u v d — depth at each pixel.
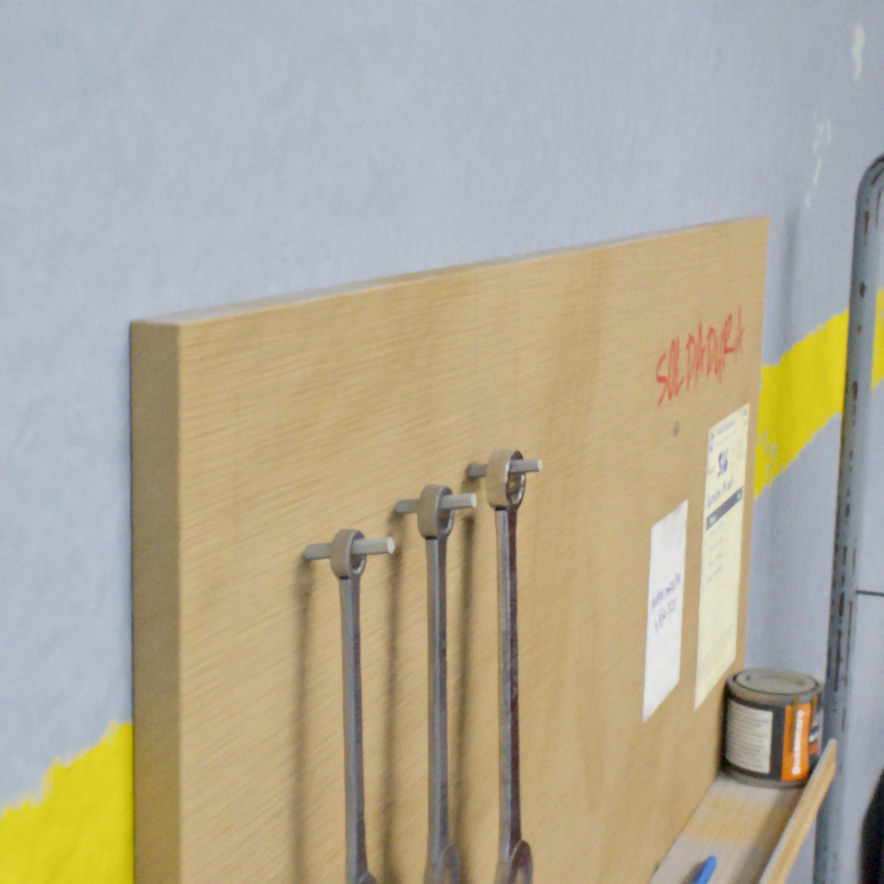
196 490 0.539
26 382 0.480
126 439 0.532
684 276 1.134
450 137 0.767
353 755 0.619
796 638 1.839
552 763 0.938
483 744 0.825
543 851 0.936
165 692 0.543
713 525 1.288
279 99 0.609
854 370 1.577
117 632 0.537
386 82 0.696
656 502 1.114
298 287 0.636
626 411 1.023
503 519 0.764
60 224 0.489
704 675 1.303
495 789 0.848
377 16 0.682
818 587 1.961
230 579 0.565
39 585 0.494
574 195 0.950
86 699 0.523
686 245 1.132
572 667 0.960
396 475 0.693
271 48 0.600
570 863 0.991
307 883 0.644
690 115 1.189
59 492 0.500
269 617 0.595
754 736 1.357
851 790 2.434
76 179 0.494
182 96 0.546
